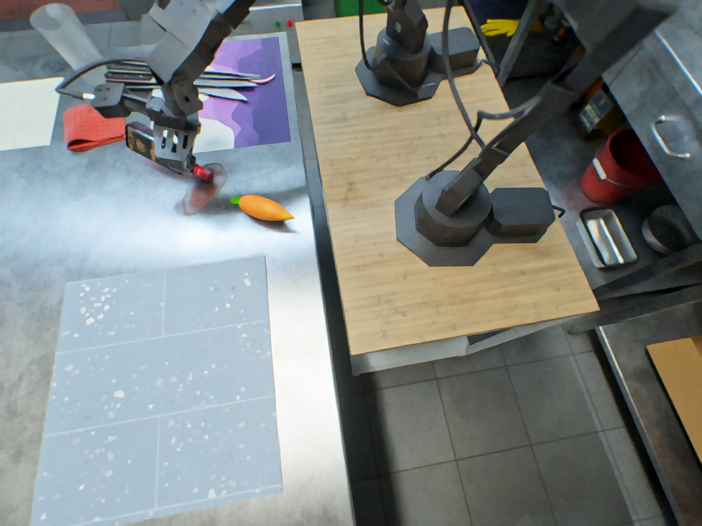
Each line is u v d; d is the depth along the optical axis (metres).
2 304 0.566
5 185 0.652
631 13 0.233
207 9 0.434
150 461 0.484
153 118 0.524
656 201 1.433
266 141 0.701
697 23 0.865
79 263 0.596
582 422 1.294
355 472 1.221
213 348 0.543
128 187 0.655
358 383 1.333
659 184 1.465
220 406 0.512
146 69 0.724
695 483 1.052
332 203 0.674
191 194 0.652
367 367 1.212
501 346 1.396
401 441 1.260
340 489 0.477
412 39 0.692
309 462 0.489
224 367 0.533
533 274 0.625
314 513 0.466
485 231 0.647
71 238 0.613
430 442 1.260
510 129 0.350
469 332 0.584
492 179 0.702
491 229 0.634
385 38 0.735
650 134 0.927
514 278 0.622
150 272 0.589
